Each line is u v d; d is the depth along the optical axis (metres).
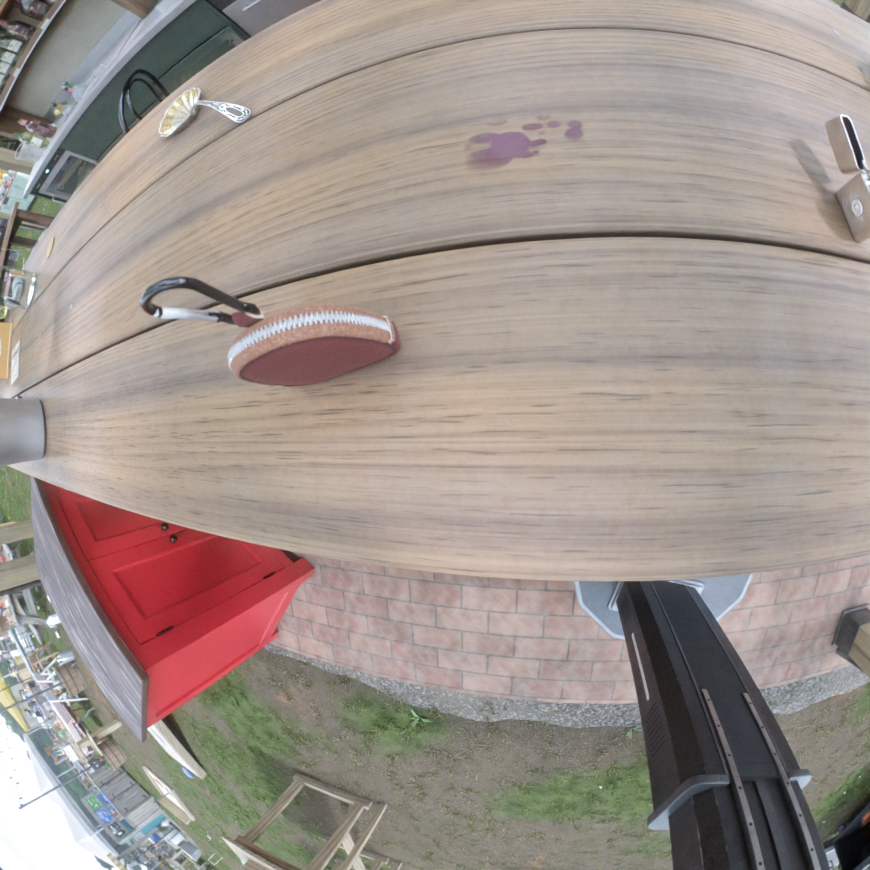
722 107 0.145
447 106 0.206
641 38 0.152
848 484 0.142
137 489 0.338
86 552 0.804
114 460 0.355
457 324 0.216
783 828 0.121
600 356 0.193
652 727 0.397
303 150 0.244
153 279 0.312
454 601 1.290
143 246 0.320
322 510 0.254
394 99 0.217
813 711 0.804
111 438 0.354
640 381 0.187
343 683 1.488
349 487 0.246
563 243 0.193
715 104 0.146
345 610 1.443
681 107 0.156
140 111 1.023
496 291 0.208
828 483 0.149
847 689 0.737
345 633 1.455
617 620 0.876
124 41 0.644
